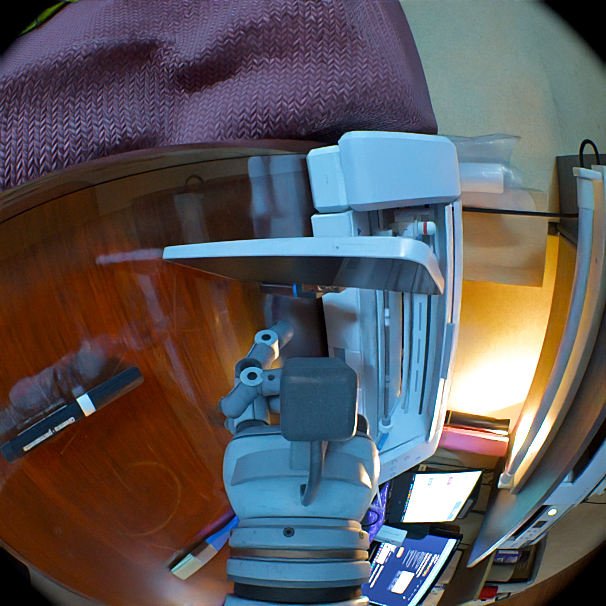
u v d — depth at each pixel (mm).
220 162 217
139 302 175
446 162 299
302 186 315
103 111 215
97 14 150
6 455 78
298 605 56
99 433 149
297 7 210
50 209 114
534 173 436
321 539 78
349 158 270
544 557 745
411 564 758
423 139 280
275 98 286
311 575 65
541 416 350
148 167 165
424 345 469
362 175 274
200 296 219
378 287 171
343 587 66
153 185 171
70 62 142
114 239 154
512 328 611
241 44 246
